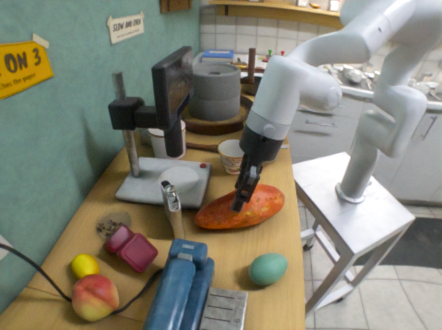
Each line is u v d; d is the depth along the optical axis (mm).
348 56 431
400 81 527
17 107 358
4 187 347
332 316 1075
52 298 376
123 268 447
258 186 514
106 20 576
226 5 1512
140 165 676
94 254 467
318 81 373
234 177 676
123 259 414
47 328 337
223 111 863
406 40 458
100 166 675
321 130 1404
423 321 1032
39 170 429
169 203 464
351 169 740
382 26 377
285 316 372
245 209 490
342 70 1392
